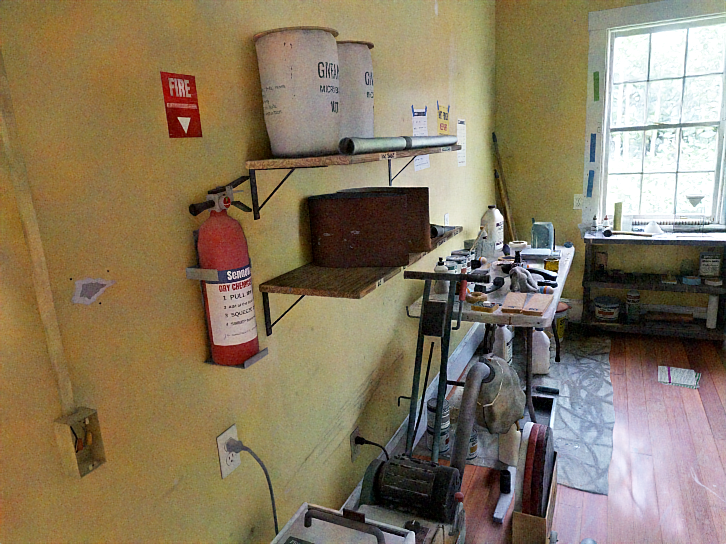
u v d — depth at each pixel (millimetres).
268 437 1468
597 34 3625
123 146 987
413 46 2362
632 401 2891
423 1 2454
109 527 999
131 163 1005
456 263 2642
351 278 1390
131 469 1040
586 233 3816
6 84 780
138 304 1036
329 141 1292
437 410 1925
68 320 902
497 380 1835
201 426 1218
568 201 3980
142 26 1013
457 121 3076
